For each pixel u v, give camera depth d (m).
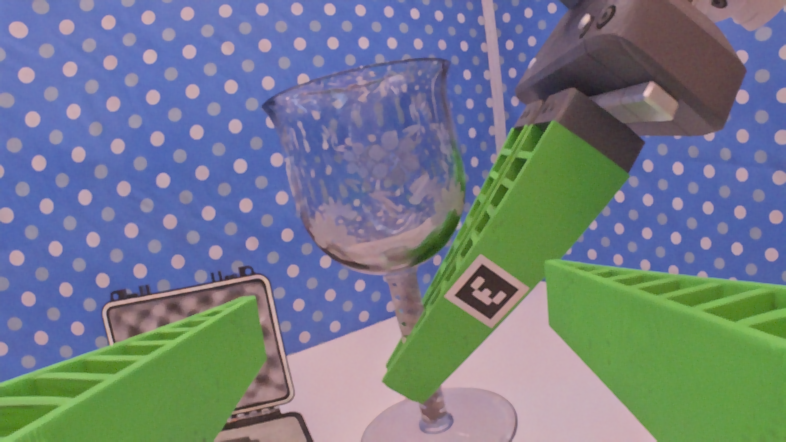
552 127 0.129
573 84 0.143
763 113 0.597
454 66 1.023
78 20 0.569
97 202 0.637
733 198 0.676
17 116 0.539
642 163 0.832
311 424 0.653
